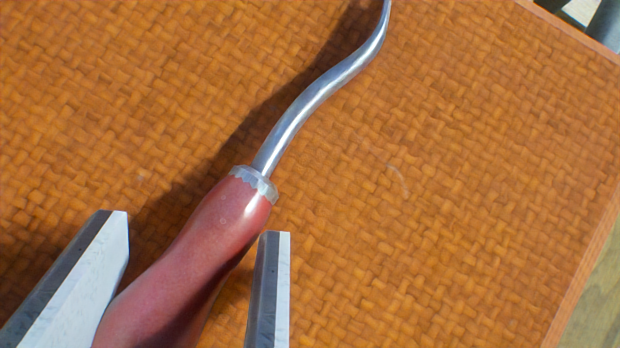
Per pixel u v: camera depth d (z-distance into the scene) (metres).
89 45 0.151
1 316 0.138
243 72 0.155
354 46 0.160
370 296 0.150
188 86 0.152
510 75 0.165
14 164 0.144
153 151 0.149
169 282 0.121
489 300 0.154
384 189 0.155
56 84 0.148
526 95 0.164
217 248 0.125
